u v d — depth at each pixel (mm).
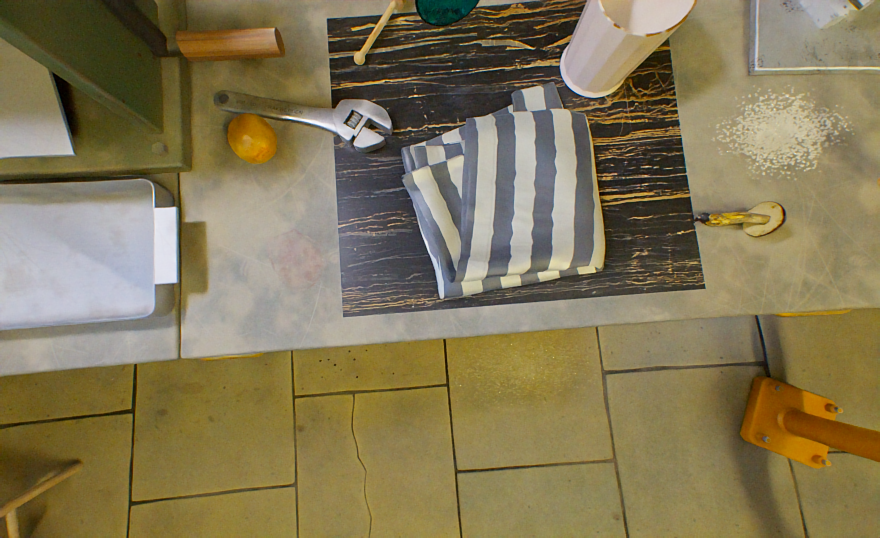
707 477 1147
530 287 362
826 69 377
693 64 388
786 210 370
